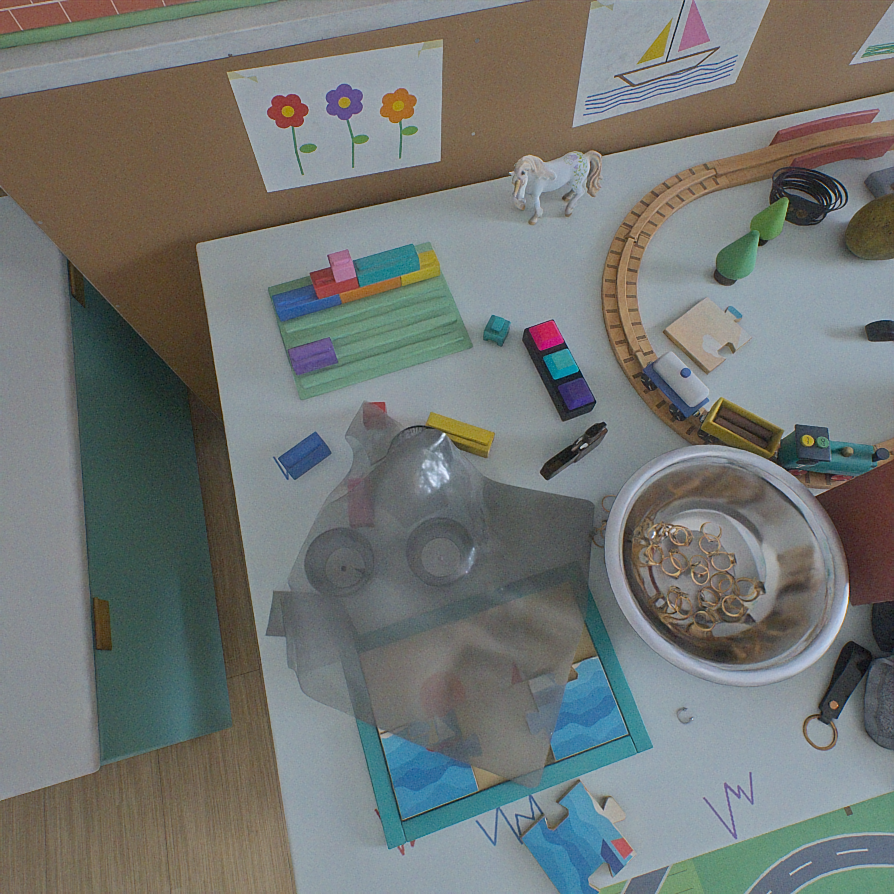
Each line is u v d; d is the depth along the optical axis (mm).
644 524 589
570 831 507
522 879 502
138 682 768
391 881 501
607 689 541
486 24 588
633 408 649
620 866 498
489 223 734
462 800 512
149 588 863
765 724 543
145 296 805
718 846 511
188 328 891
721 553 595
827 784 527
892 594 524
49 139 577
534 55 633
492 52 617
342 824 515
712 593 579
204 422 1269
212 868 996
